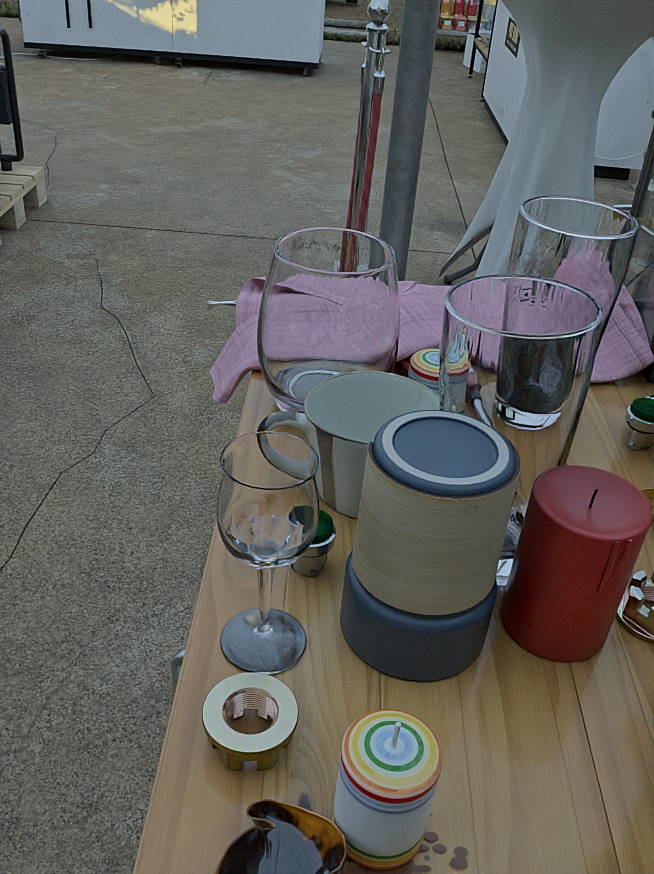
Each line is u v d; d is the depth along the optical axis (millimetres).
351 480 498
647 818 361
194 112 4935
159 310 2692
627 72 4054
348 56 6928
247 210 3547
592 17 2133
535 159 2473
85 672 1473
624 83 4084
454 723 397
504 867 339
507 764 380
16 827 1223
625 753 389
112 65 5968
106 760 1329
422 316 707
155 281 2877
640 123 4190
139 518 1832
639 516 401
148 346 2486
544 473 422
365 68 2192
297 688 408
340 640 436
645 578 463
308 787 363
